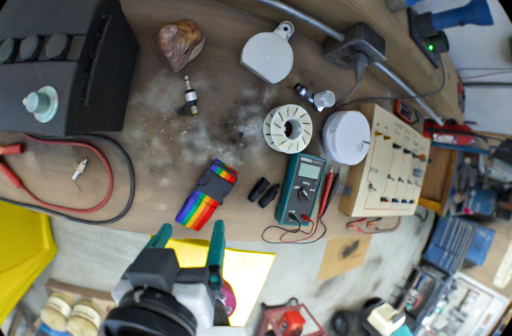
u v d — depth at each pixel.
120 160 0.313
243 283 0.500
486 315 1.263
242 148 0.387
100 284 1.128
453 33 0.273
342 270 1.974
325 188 0.467
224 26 0.325
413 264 2.916
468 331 1.453
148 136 0.324
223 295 0.428
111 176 0.305
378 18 0.225
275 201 0.434
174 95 0.325
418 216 2.506
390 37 0.256
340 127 0.388
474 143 0.922
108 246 1.119
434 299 2.202
